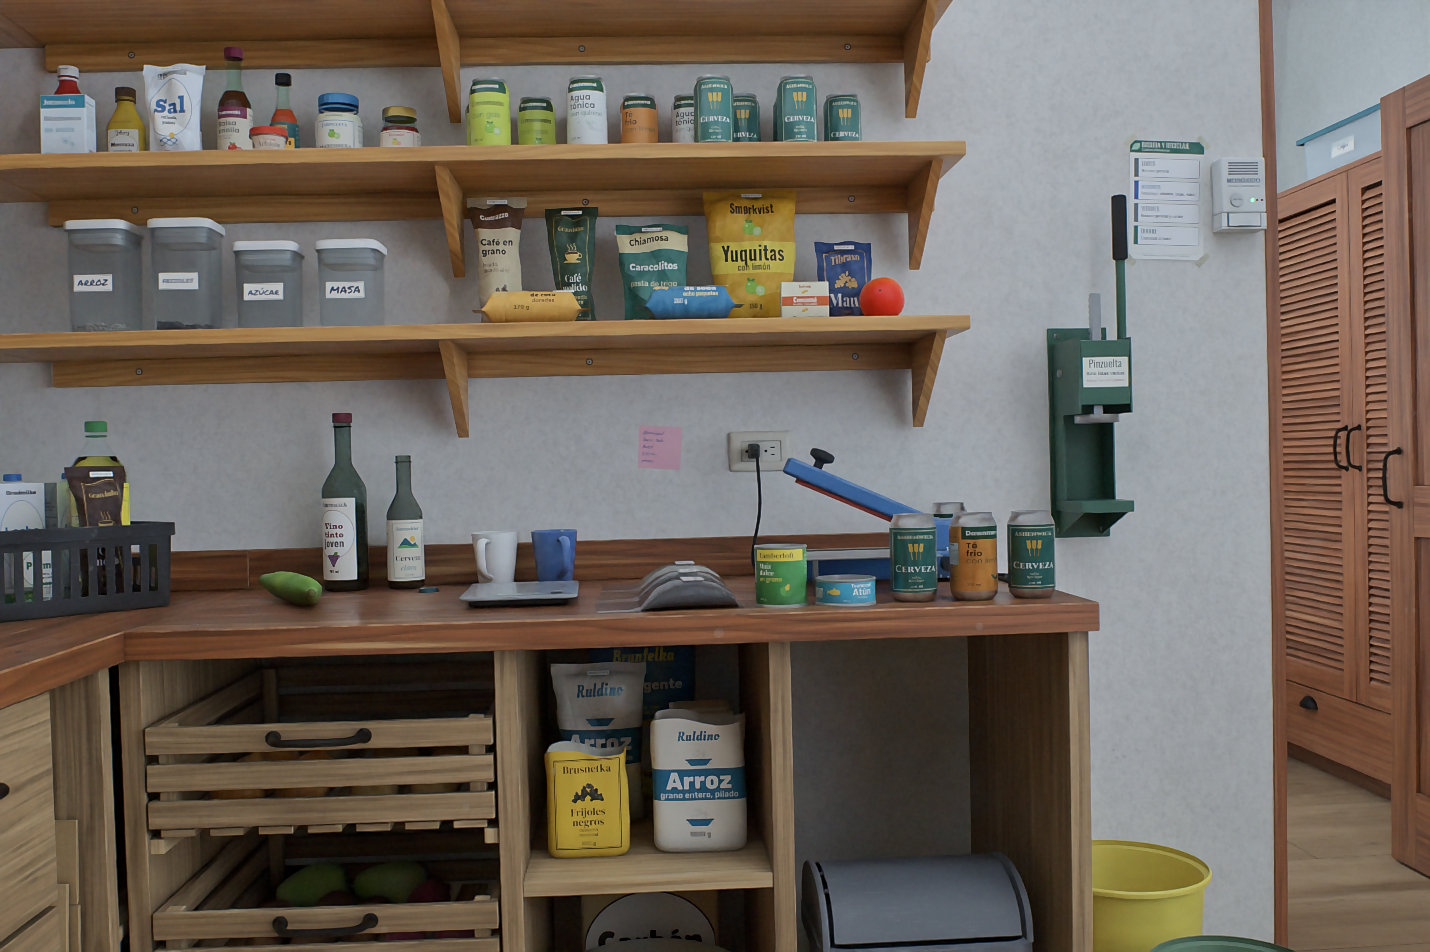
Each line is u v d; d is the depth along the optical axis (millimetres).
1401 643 3273
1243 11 2308
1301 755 4439
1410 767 3243
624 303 2255
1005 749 2061
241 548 2226
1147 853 2256
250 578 2211
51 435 2205
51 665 1439
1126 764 2318
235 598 2055
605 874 1739
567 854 1811
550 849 1814
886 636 1700
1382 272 3817
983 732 2193
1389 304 3288
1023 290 2294
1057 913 1814
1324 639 4182
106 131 2202
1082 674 1746
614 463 2259
